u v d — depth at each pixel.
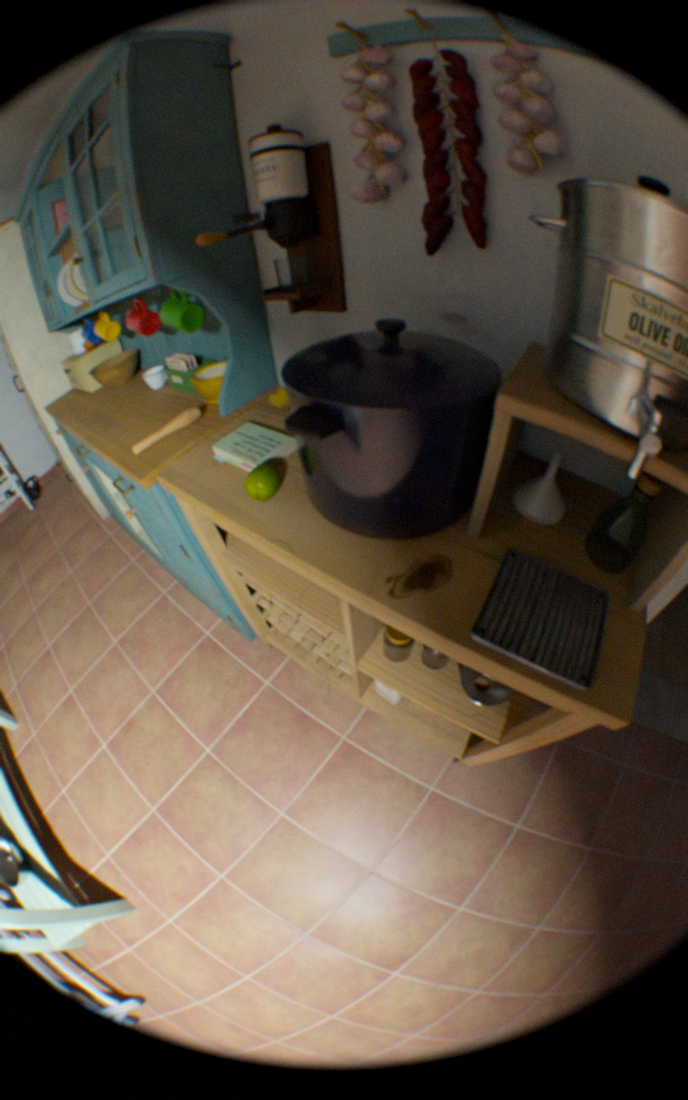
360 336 0.430
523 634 0.362
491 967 0.286
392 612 0.411
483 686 0.700
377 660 0.780
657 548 0.324
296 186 0.388
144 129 0.222
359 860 0.725
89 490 1.780
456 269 0.450
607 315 0.198
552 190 0.248
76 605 1.486
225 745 1.031
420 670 0.750
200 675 1.227
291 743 1.035
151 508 0.857
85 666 1.241
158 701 1.145
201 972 0.307
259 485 0.527
